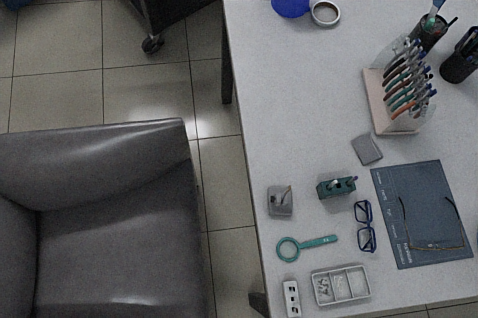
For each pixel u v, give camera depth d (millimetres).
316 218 908
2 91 1822
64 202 1083
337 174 950
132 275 1089
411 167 962
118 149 1011
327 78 1046
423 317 1553
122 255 1104
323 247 885
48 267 1100
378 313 1551
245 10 1115
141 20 2003
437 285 867
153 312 1078
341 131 992
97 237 1122
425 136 998
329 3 1121
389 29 1115
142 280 1090
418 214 920
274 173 943
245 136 974
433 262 882
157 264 1113
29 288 1033
